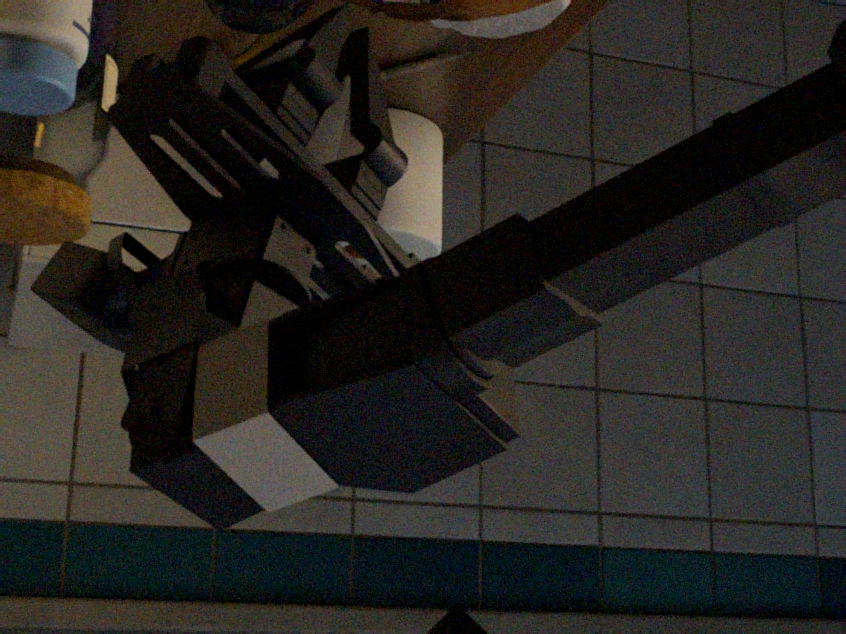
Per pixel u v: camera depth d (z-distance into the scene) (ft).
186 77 1.446
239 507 1.409
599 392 4.500
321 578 3.997
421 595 4.094
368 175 1.696
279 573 3.956
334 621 3.938
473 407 1.333
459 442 1.358
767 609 4.513
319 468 1.365
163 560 3.847
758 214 1.209
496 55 2.836
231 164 1.543
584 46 4.845
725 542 4.522
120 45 2.815
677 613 4.390
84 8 2.089
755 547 4.559
